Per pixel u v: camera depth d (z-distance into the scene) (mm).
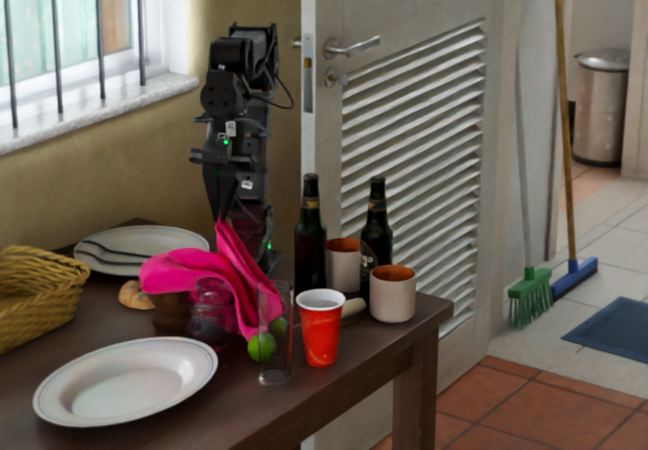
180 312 2642
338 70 3317
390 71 3541
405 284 2657
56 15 2912
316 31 3212
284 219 3668
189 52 3241
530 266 4493
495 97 4016
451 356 4095
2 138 2825
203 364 2470
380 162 3598
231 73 2467
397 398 2817
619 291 4749
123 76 3157
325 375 2494
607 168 5853
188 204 3344
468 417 3972
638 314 4577
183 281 2554
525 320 4474
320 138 3308
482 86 3957
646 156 5687
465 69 3856
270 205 2828
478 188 4052
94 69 3140
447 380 4103
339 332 2649
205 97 2466
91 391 2425
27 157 2903
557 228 4984
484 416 3982
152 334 2636
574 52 6099
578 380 4174
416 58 3643
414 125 3671
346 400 2606
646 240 5153
